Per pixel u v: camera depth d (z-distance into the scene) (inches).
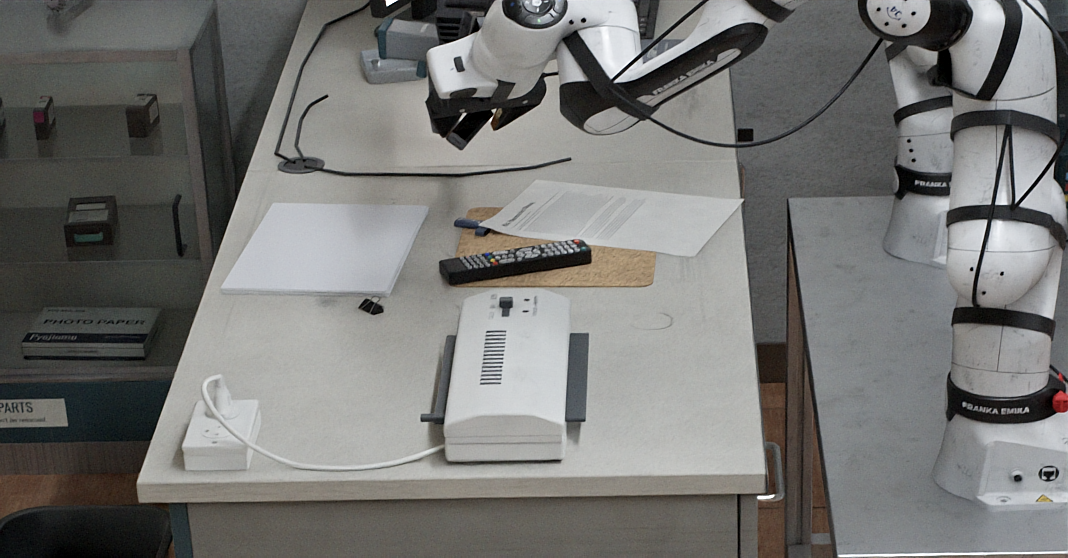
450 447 117.36
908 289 145.82
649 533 118.68
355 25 173.50
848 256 150.14
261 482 117.47
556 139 153.62
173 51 175.38
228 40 188.96
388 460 118.68
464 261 135.86
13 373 189.14
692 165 149.23
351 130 156.15
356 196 146.88
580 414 119.26
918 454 128.56
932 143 145.79
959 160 117.14
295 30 188.42
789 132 114.73
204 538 119.54
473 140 153.96
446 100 126.57
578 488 117.12
